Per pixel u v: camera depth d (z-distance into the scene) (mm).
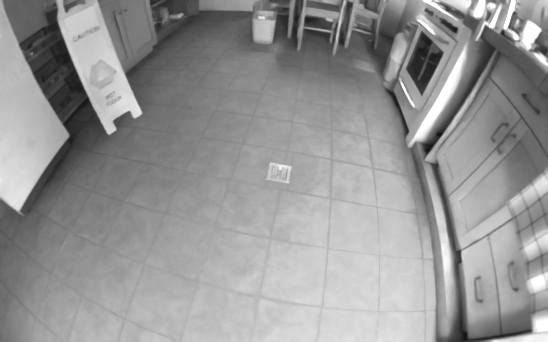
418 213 1028
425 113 1113
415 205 1057
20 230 812
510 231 490
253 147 1237
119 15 1341
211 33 2303
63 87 1363
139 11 1556
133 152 1185
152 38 1886
